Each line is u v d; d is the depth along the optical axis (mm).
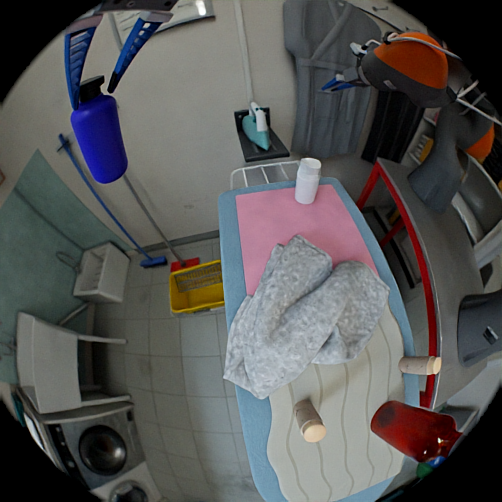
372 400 164
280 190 419
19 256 436
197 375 921
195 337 1060
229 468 502
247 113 598
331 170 961
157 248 1447
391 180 468
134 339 1068
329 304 207
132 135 576
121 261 1311
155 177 833
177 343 1044
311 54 312
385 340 216
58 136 343
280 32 265
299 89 463
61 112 266
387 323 227
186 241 1431
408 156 750
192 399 830
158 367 953
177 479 381
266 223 370
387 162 519
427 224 346
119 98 391
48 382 236
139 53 246
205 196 1042
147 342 1054
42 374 225
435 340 205
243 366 226
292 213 376
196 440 648
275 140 582
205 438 661
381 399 159
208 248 1414
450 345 164
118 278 1229
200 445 624
